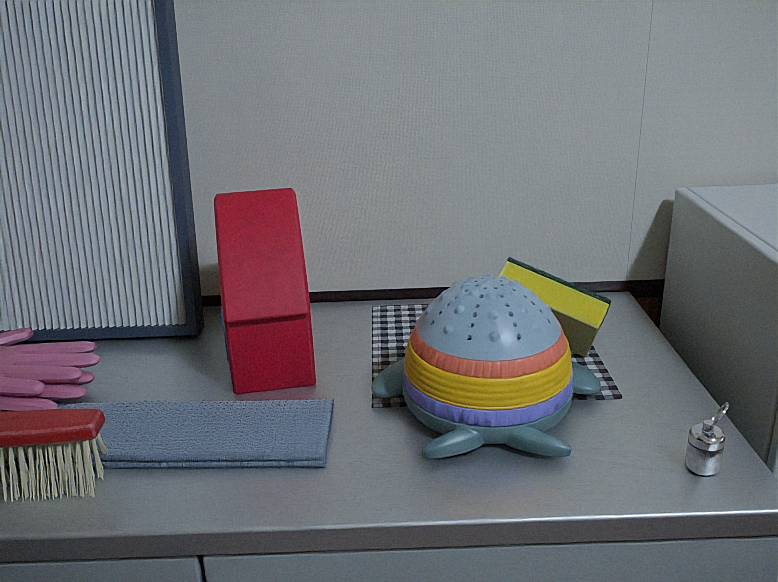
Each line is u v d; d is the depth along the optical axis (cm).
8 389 69.6
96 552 57.0
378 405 71.6
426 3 82.2
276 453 63.4
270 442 64.9
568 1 82.3
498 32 83.5
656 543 57.8
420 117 87.0
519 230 92.4
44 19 78.9
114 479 62.5
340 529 56.4
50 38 78.9
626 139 88.2
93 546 56.8
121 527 56.9
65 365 74.0
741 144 88.6
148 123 81.5
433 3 82.2
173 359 82.0
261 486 61.0
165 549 57.0
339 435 67.3
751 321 70.9
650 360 78.1
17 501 60.3
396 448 65.2
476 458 63.5
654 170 89.7
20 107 81.1
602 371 76.2
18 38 79.6
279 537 56.6
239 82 85.3
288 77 85.1
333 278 94.6
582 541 57.1
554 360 63.9
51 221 84.0
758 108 87.0
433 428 65.7
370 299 95.5
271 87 85.5
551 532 56.7
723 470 60.8
